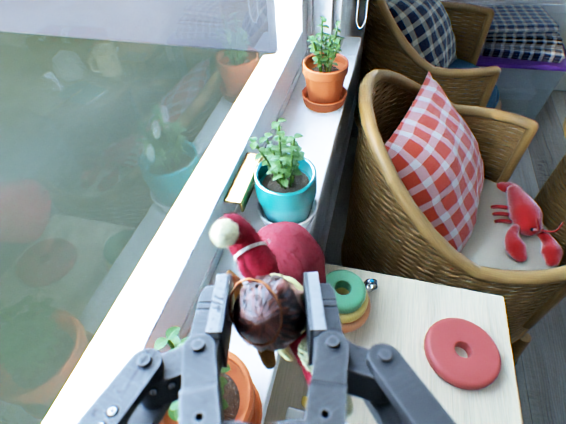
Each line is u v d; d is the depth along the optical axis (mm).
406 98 979
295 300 165
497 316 597
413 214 672
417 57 1160
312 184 473
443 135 820
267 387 391
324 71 691
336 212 1601
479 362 532
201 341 139
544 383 1118
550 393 1100
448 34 1380
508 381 533
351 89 1686
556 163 1727
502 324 588
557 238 1273
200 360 134
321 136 664
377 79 804
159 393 136
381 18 1196
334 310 160
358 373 134
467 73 1145
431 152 789
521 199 940
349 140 1919
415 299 623
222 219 179
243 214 551
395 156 764
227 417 318
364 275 658
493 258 905
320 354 135
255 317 157
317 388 119
